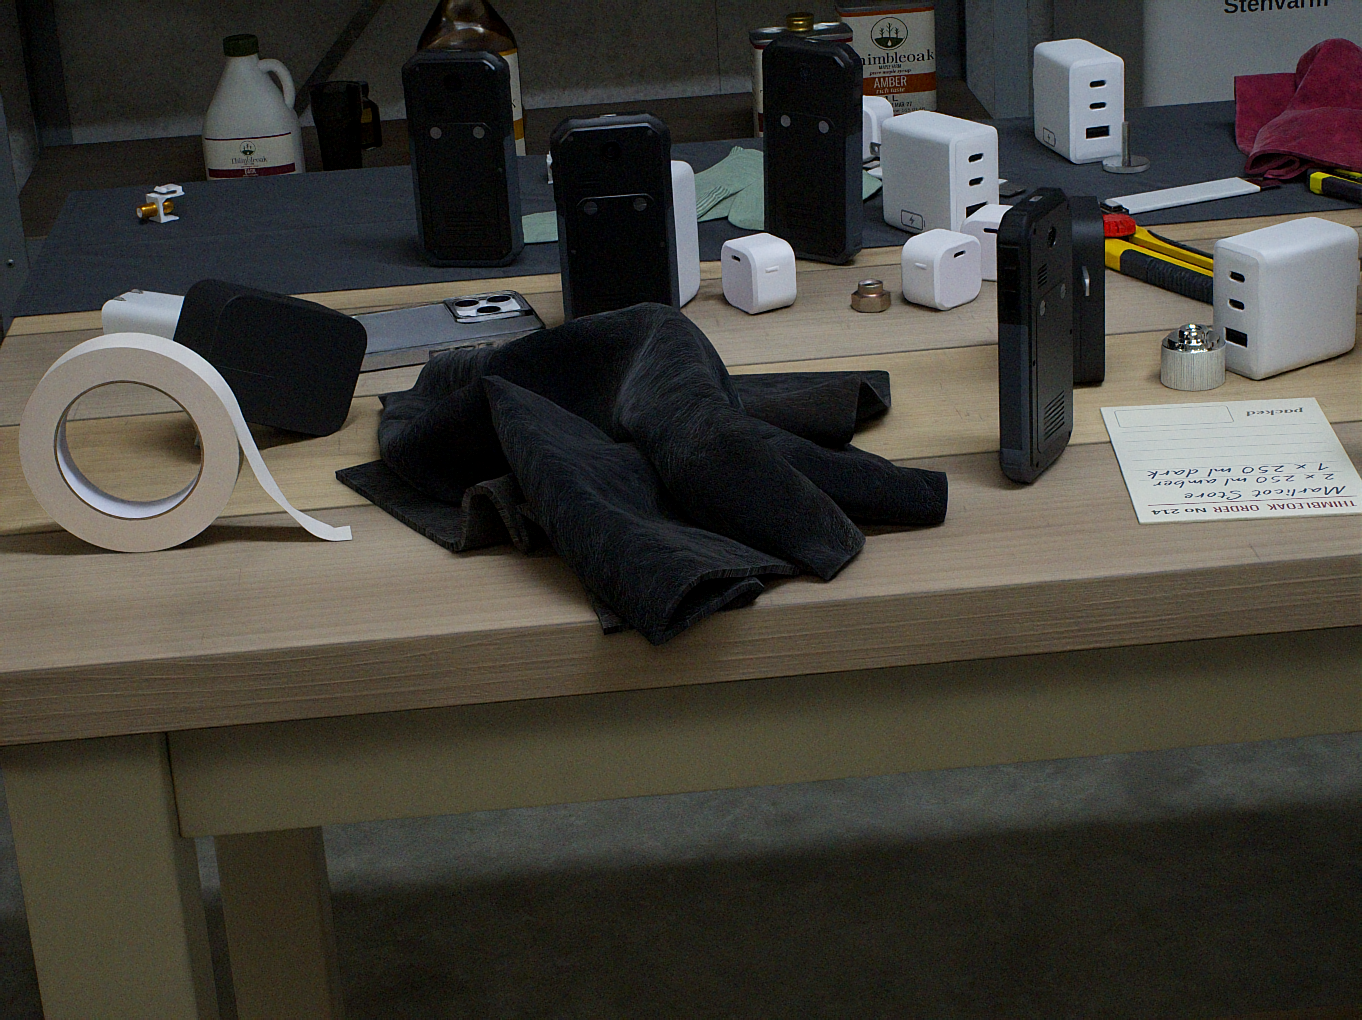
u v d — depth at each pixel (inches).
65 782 47.41
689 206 59.79
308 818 49.11
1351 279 54.08
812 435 50.66
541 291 62.05
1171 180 67.33
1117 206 64.79
